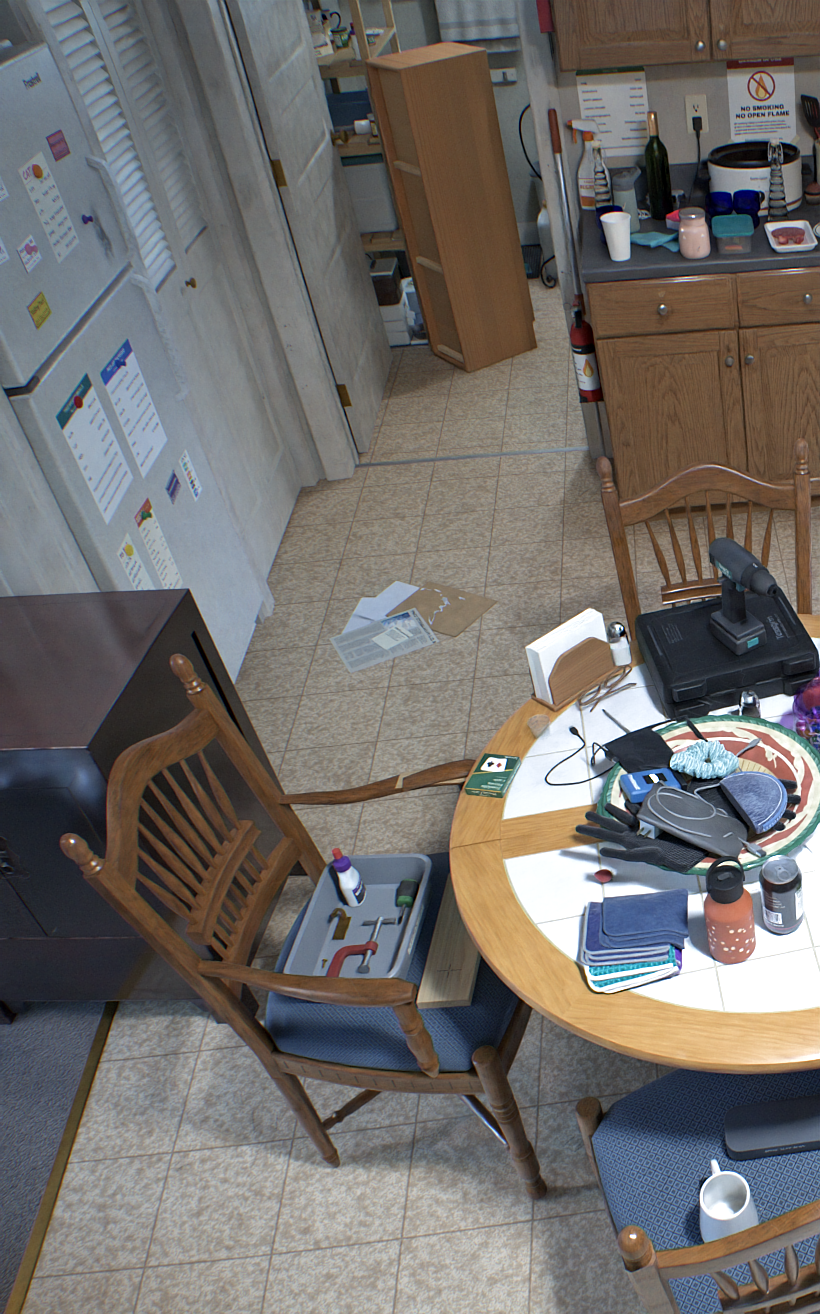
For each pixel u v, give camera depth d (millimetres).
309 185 4075
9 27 2543
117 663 2181
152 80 3271
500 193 4740
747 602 2268
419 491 4294
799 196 3711
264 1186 2291
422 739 3270
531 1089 2440
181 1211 2251
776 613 2239
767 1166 1773
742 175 3588
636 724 2134
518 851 1903
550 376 4996
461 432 4632
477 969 2054
